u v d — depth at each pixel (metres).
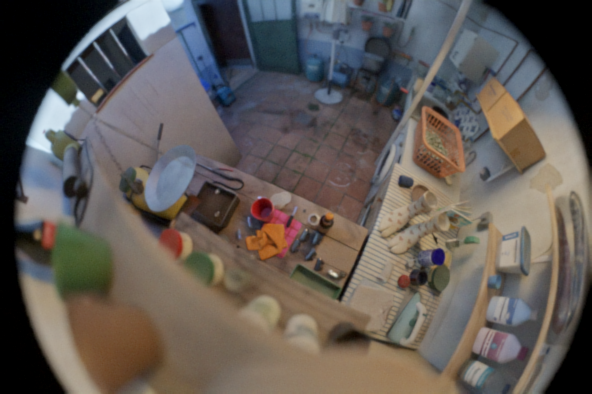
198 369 0.081
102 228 0.108
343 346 0.324
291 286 0.372
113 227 0.108
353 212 1.722
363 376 0.056
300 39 1.589
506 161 0.415
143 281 0.096
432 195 0.583
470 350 0.283
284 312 0.359
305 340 0.223
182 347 0.085
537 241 0.188
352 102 2.103
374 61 1.358
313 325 0.310
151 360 0.064
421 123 0.819
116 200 0.117
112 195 0.118
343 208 1.732
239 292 0.369
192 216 0.845
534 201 0.220
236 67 2.529
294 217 0.830
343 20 0.788
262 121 2.026
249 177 0.883
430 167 0.884
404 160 0.910
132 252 0.102
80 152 0.189
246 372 0.072
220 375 0.081
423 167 0.881
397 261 0.754
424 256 0.692
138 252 0.102
